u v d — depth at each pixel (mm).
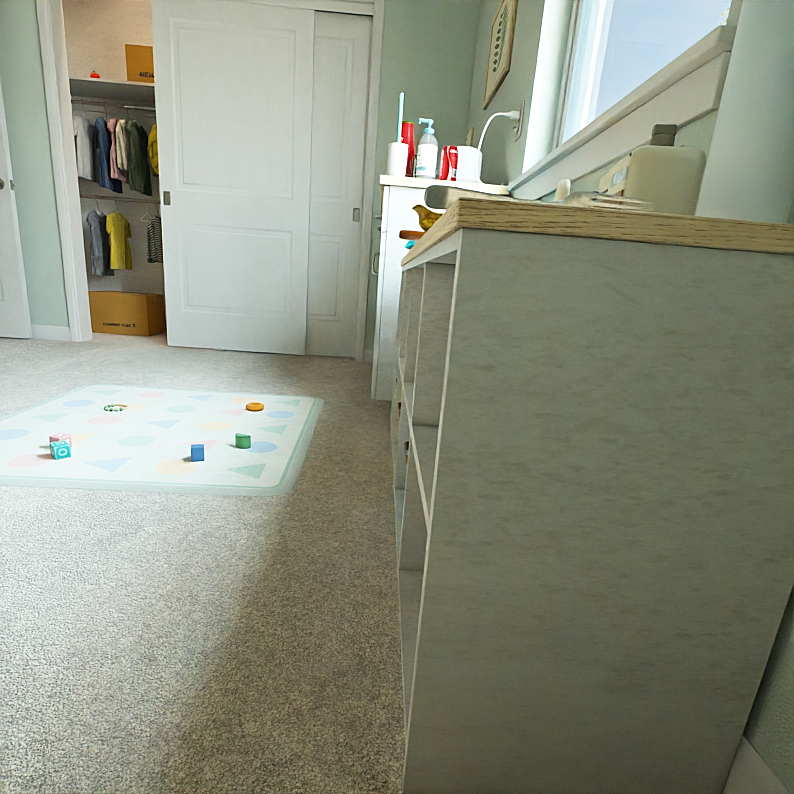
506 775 533
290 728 606
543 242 384
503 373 412
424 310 724
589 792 543
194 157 2923
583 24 1436
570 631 484
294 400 2115
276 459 1441
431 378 752
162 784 530
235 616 793
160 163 2926
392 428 1633
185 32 2751
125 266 3675
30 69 2770
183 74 2806
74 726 587
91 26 3410
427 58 2799
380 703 652
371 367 3075
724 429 430
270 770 553
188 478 1268
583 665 496
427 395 760
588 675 499
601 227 378
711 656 496
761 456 438
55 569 875
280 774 550
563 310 399
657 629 486
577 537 456
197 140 2899
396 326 1832
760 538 460
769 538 461
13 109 2822
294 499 1215
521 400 419
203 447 1376
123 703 622
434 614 475
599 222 377
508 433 426
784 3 369
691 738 525
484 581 466
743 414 427
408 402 910
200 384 2301
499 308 397
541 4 1527
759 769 510
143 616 777
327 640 756
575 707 510
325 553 991
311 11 2735
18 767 536
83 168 3342
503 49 1982
